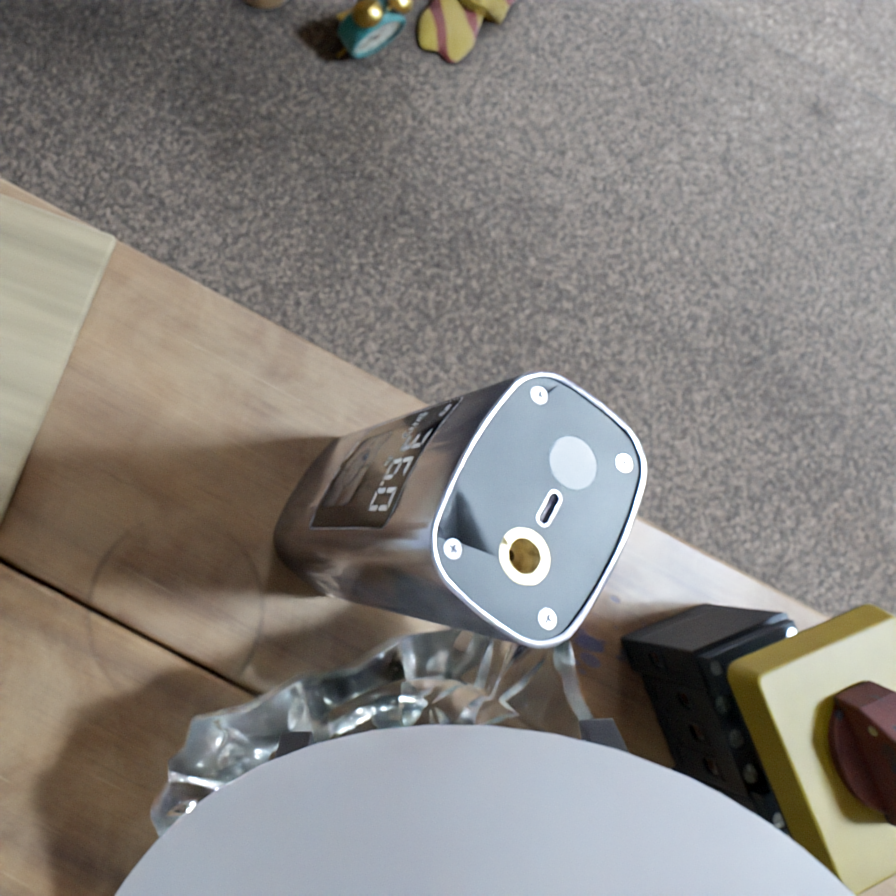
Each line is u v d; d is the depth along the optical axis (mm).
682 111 1363
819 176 1372
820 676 260
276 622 310
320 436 337
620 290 1226
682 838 63
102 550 307
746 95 1401
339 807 68
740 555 1123
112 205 1119
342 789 71
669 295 1239
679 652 300
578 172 1282
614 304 1216
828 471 1191
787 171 1363
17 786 278
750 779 284
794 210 1338
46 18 1195
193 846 73
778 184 1350
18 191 347
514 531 187
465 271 1187
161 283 346
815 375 1241
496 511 187
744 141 1366
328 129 1223
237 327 346
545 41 1357
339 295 1138
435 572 181
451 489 187
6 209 334
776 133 1385
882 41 1507
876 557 1160
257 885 62
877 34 1510
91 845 276
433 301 1162
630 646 326
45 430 318
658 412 1171
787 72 1436
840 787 250
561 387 201
